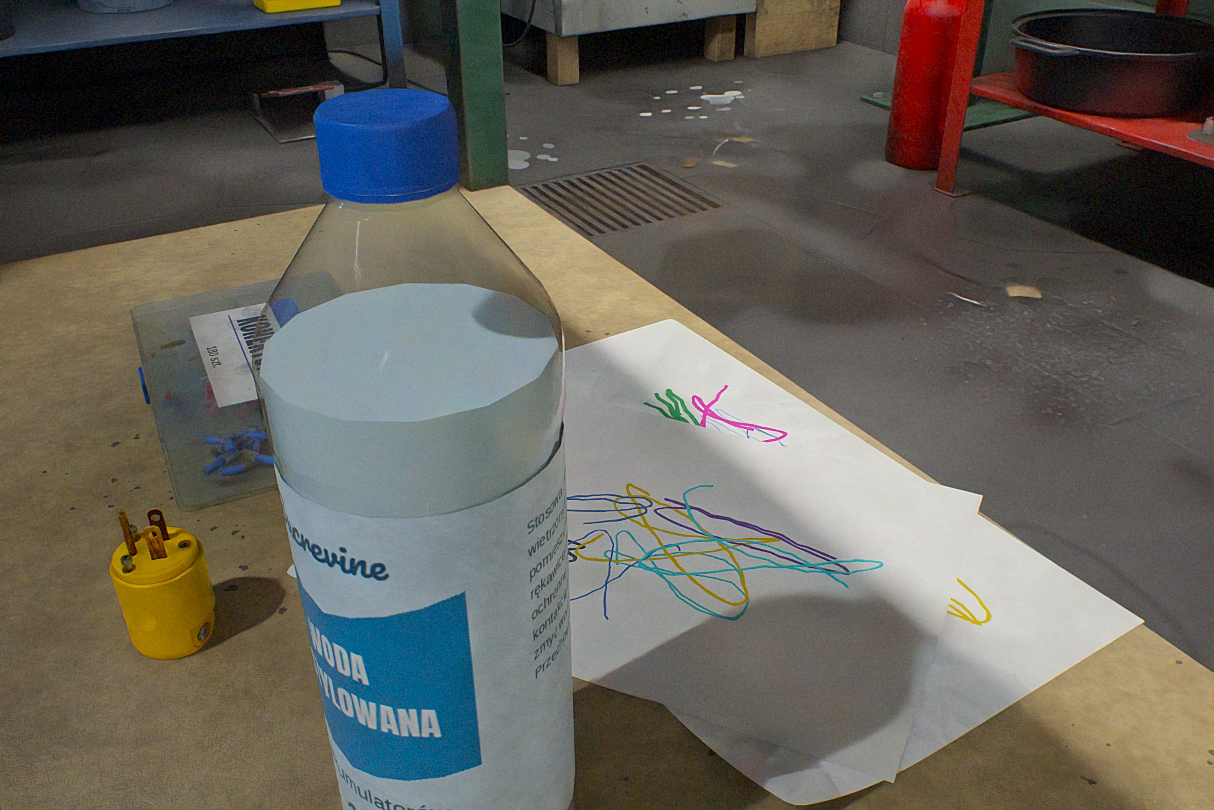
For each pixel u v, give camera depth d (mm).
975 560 530
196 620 472
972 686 459
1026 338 1281
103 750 433
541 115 2076
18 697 457
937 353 1251
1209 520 978
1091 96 1447
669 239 1546
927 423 1121
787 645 480
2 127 2029
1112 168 1796
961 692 456
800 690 457
